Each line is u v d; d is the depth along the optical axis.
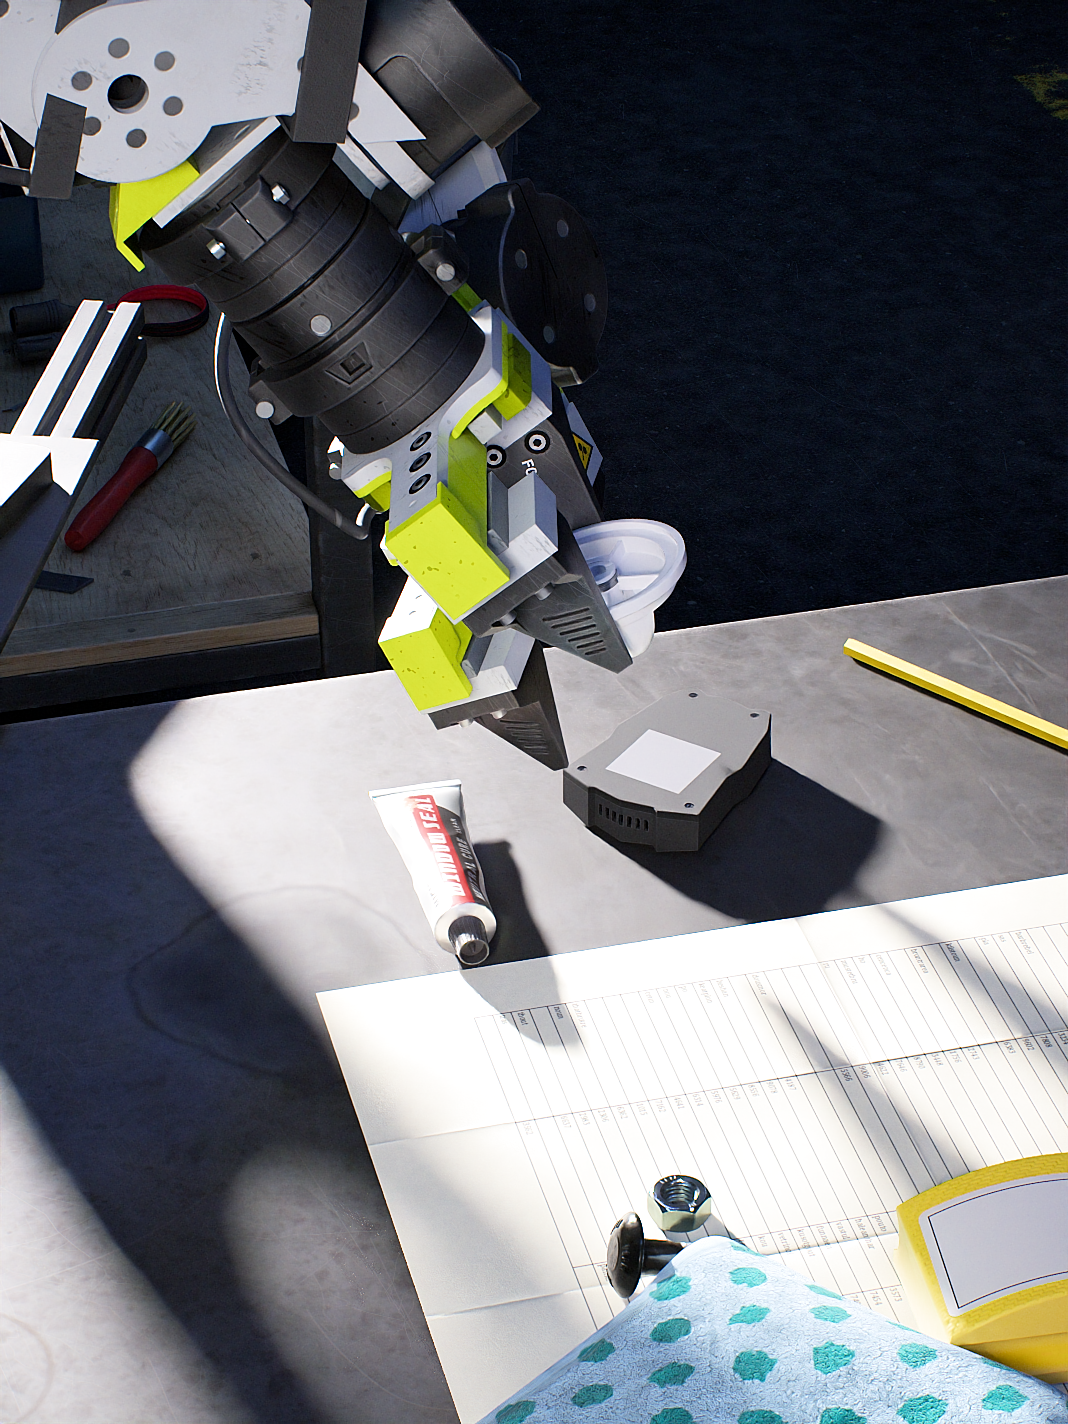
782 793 1.430
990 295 3.693
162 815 1.421
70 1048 1.298
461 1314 1.176
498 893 1.375
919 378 3.543
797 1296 1.139
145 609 2.709
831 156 3.981
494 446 1.178
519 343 1.141
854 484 3.368
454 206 1.294
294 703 1.488
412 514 1.059
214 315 3.115
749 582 3.222
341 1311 1.181
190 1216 1.221
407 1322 1.177
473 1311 1.177
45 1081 1.282
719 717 1.439
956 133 4.029
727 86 4.143
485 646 1.323
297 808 1.424
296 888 1.379
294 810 1.423
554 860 1.393
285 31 1.041
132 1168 1.242
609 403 3.505
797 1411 1.091
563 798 1.417
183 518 2.823
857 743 1.459
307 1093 1.276
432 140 1.083
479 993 1.319
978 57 4.208
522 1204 1.221
